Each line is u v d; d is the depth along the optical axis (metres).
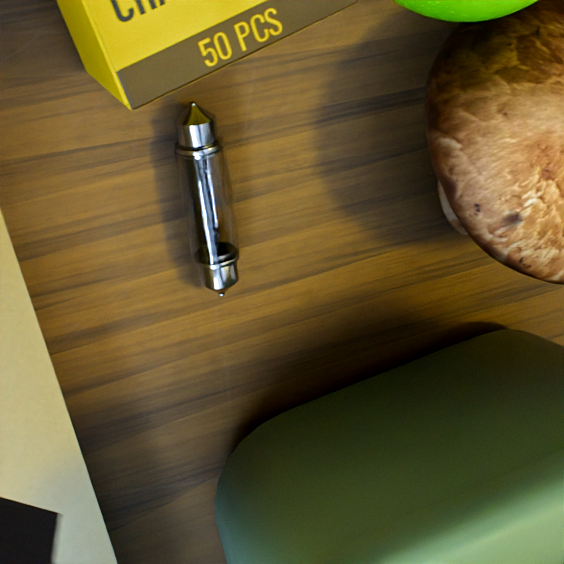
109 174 0.234
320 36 0.239
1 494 0.231
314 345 0.260
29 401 0.227
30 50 0.222
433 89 0.231
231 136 0.239
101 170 0.233
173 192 0.239
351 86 0.245
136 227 0.239
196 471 0.260
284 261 0.252
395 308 0.264
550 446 0.223
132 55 0.203
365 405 0.251
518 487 0.207
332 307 0.259
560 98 0.224
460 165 0.227
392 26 0.244
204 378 0.254
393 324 0.265
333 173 0.249
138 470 0.255
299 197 0.248
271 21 0.209
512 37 0.229
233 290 0.250
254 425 0.261
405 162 0.254
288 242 0.251
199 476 0.261
